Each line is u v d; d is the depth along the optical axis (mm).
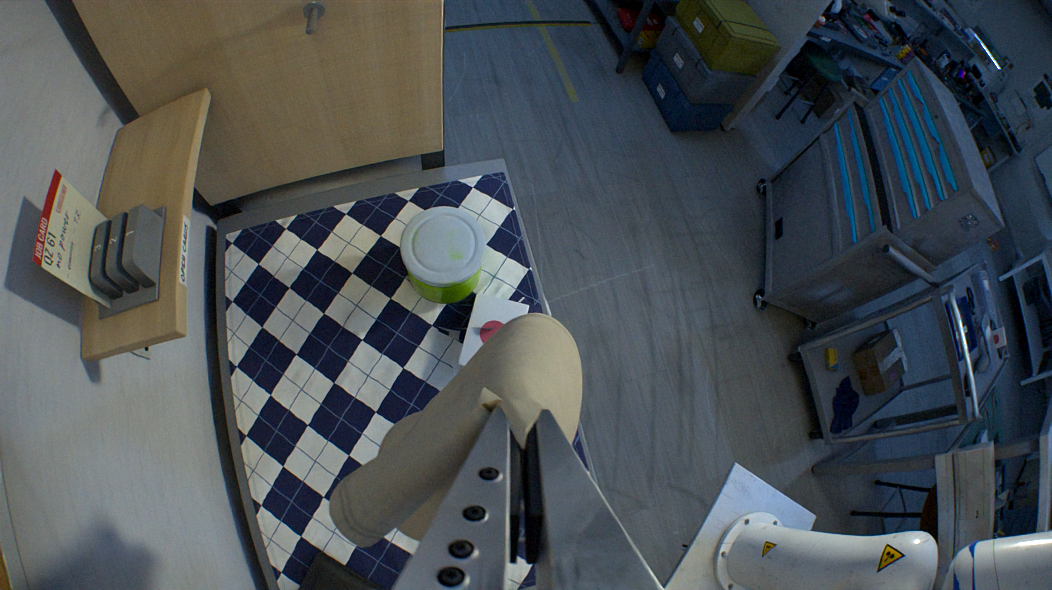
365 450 466
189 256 460
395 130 498
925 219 841
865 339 1544
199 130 296
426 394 498
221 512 389
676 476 1397
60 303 190
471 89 1774
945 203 757
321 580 388
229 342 471
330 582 389
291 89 374
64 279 166
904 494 1507
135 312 235
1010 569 100
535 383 121
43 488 118
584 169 1723
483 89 1783
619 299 1568
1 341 107
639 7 1979
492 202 588
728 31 1283
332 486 445
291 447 449
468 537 53
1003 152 2633
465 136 1686
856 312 1765
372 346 504
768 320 1651
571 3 2110
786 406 1546
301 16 294
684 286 1630
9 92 88
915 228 892
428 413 188
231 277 496
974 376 806
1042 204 2136
